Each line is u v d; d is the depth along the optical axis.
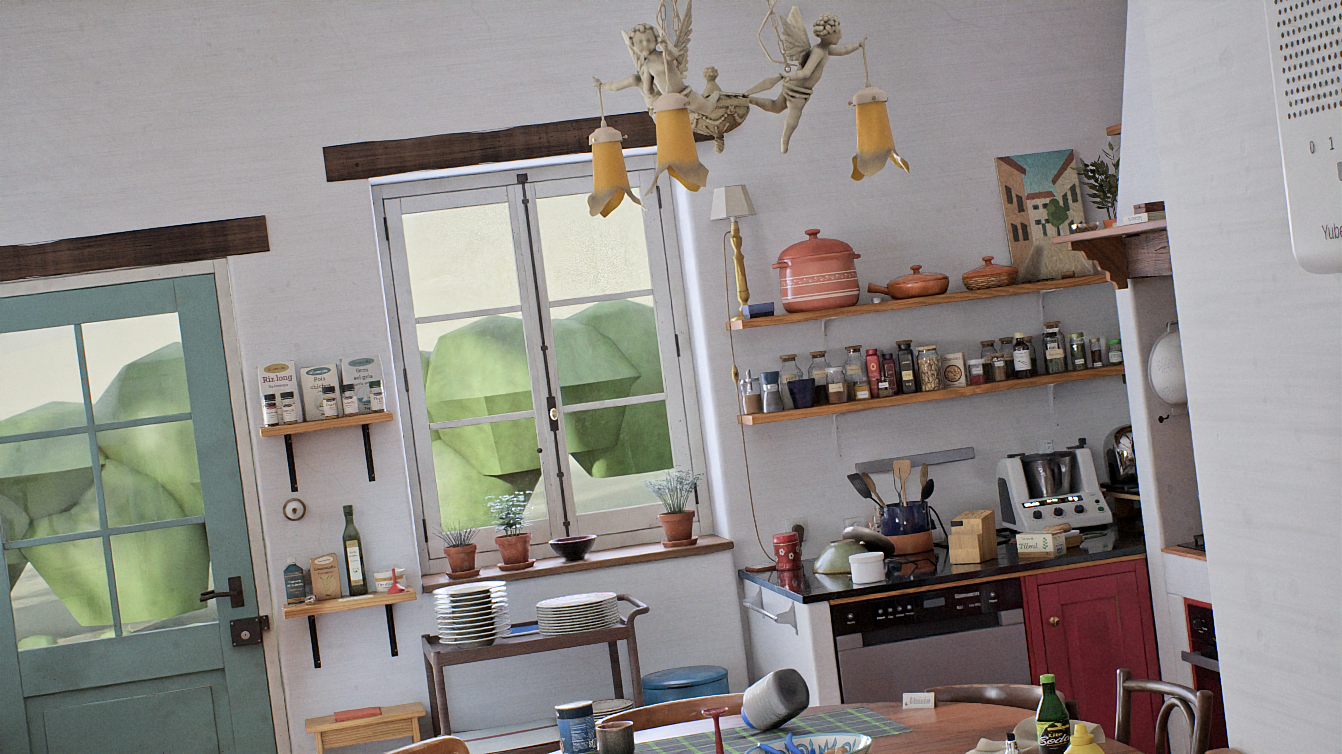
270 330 7.359
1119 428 7.724
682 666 7.608
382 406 7.255
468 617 7.083
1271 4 0.860
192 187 7.312
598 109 7.542
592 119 7.535
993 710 5.207
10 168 7.212
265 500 7.361
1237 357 1.011
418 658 7.452
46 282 7.238
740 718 5.509
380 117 7.416
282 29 7.358
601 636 7.044
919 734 5.037
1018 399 7.920
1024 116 7.922
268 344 7.358
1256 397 0.997
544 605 7.182
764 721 5.255
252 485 7.357
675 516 7.619
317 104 7.379
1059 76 7.951
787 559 7.492
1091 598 6.961
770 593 7.276
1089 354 7.978
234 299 7.343
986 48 7.891
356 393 7.320
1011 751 4.211
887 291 7.708
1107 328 7.993
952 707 5.307
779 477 7.731
